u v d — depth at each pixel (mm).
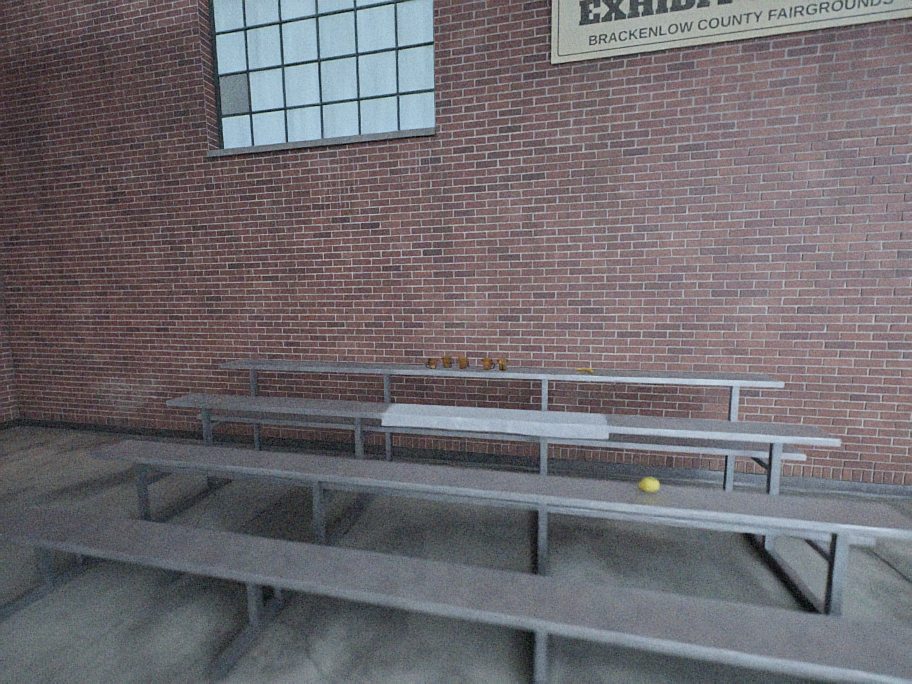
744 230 3166
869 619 2008
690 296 3303
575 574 2352
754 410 3296
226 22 4093
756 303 3206
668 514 1938
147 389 4649
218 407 3150
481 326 3711
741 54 3044
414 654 1844
